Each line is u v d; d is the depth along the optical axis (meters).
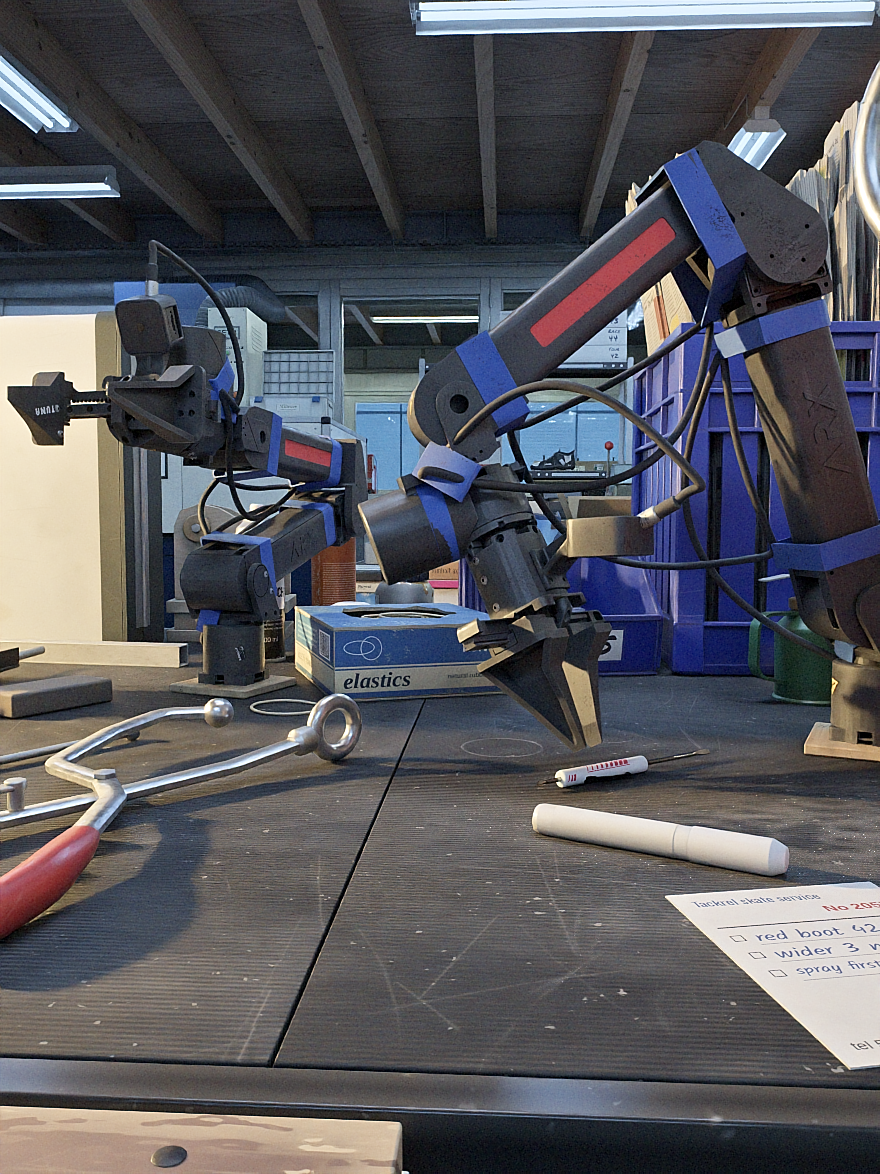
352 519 1.194
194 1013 0.357
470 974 0.388
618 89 4.251
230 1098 0.306
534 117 4.953
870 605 0.714
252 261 6.796
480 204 6.341
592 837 0.536
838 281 1.098
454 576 2.768
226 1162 0.259
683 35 4.102
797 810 0.606
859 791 0.648
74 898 0.463
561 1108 0.301
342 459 1.202
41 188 5.169
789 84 4.564
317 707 0.708
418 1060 0.327
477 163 5.603
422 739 0.794
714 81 4.535
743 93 4.552
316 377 5.557
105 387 0.849
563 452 6.375
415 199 6.246
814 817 0.592
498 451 6.785
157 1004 0.363
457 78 4.514
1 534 1.264
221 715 0.759
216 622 1.003
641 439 1.445
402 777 0.679
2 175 5.122
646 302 1.365
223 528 1.052
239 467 0.992
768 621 0.797
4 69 3.777
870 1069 0.322
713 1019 0.354
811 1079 0.316
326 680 0.978
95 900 0.461
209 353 0.907
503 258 6.694
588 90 4.636
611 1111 0.300
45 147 5.360
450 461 0.675
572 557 0.656
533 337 0.686
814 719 0.878
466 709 0.918
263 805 0.612
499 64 4.372
